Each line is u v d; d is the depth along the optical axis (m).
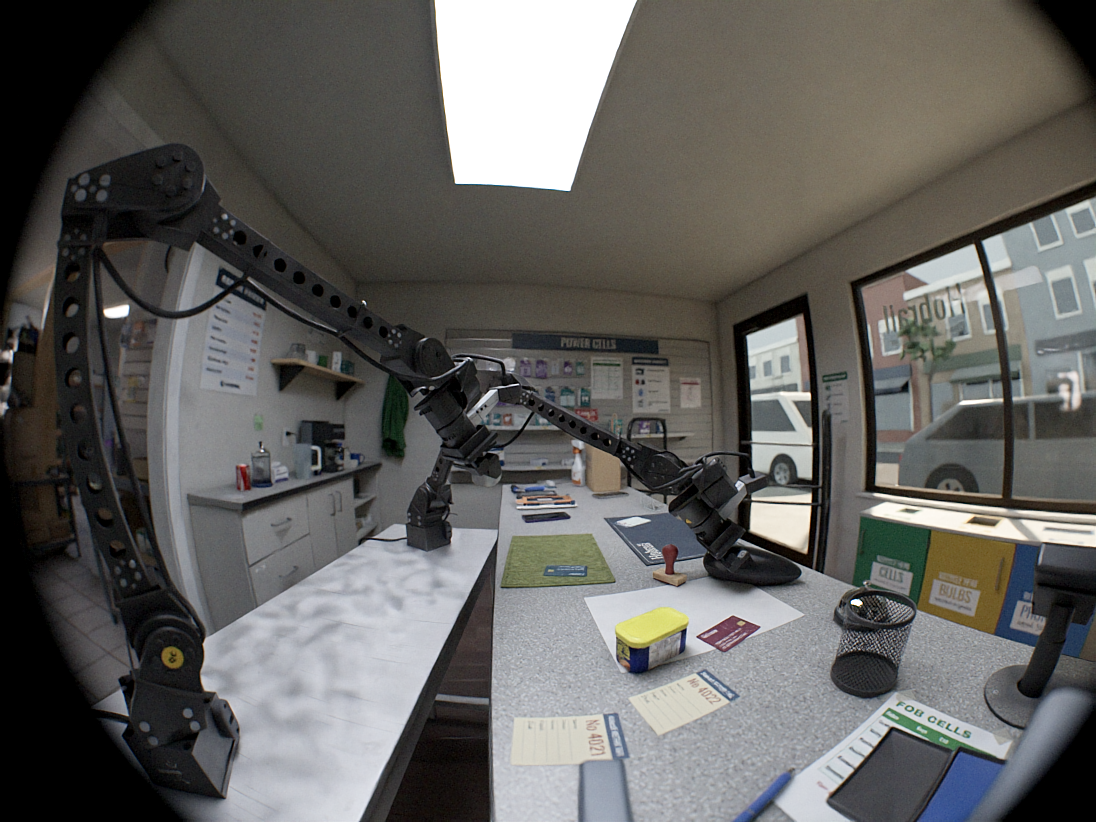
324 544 1.471
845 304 1.843
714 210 1.781
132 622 0.077
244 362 1.205
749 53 0.756
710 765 0.180
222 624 0.742
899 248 1.401
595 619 0.461
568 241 2.195
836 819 0.086
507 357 2.788
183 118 0.458
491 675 0.318
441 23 0.608
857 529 1.684
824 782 0.126
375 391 2.514
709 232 2.032
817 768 0.143
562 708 0.269
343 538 1.711
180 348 0.761
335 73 0.700
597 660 0.358
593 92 0.959
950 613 0.802
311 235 1.698
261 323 1.323
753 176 1.437
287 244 1.456
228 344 1.075
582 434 0.670
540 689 0.299
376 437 2.485
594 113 1.062
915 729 0.135
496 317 2.812
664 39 0.754
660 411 3.064
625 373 3.020
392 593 0.559
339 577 0.576
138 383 0.879
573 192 1.660
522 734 0.227
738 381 3.067
